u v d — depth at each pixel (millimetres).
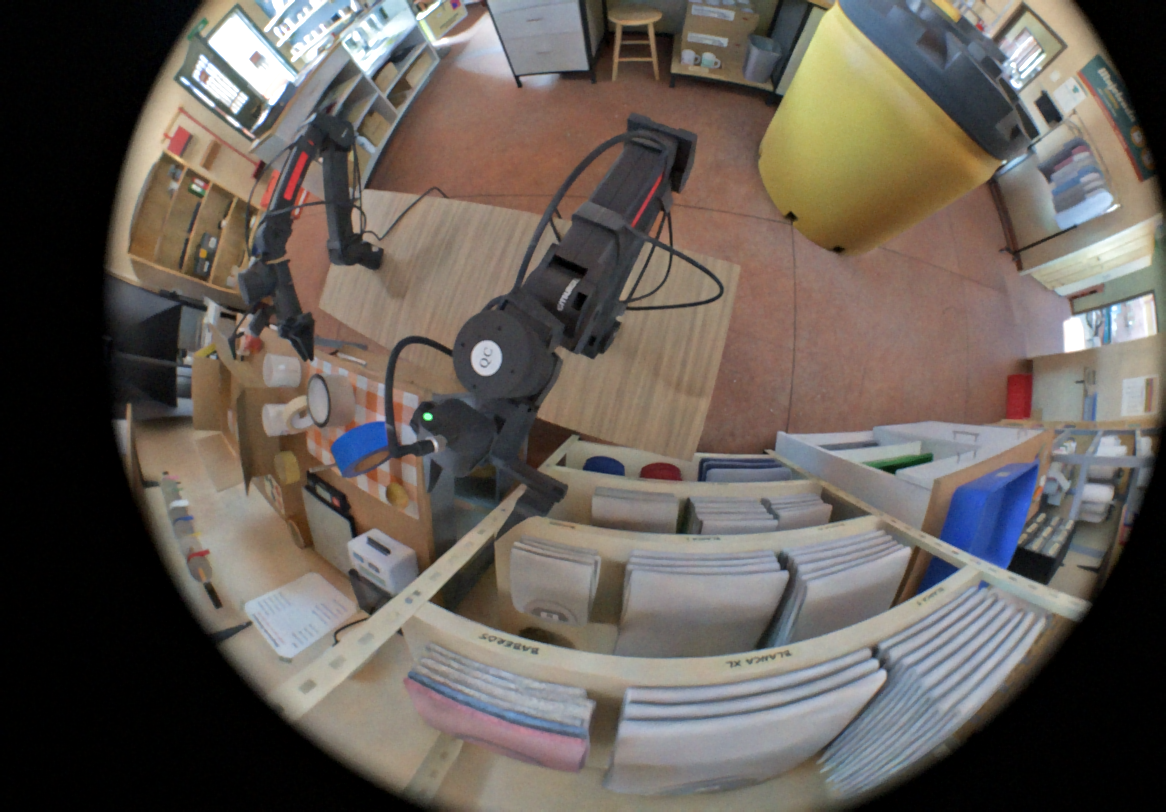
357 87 1086
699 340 524
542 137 1507
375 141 1404
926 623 122
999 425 1009
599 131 1509
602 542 454
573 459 1097
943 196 687
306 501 339
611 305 384
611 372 514
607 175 294
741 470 916
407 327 527
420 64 1503
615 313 403
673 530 661
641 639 332
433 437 149
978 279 1374
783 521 616
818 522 611
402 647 235
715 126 1521
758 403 1250
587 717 105
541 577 379
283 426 349
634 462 1096
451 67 1711
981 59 218
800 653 158
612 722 127
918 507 387
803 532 462
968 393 1222
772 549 445
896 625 142
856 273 1362
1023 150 306
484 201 1432
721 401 1254
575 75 1616
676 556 432
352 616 230
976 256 1410
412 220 573
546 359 227
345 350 1084
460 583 494
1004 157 377
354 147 377
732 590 353
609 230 278
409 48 1317
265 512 297
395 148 1546
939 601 140
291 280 302
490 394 180
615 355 519
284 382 374
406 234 566
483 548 768
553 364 248
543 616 358
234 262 956
